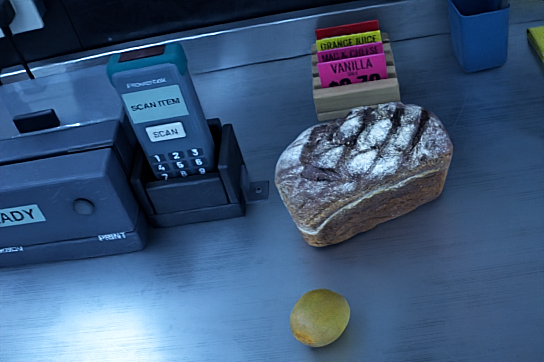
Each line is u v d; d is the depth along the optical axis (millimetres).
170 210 714
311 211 616
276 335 608
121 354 624
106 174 642
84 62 923
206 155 687
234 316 632
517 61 826
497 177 693
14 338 661
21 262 728
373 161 615
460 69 835
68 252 716
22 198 658
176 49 615
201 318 638
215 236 711
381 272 636
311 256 667
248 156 793
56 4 886
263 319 624
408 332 584
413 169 626
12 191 652
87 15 900
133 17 904
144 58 613
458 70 835
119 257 716
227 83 909
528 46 844
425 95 811
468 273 615
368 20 882
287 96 862
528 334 557
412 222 673
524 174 689
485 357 551
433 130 633
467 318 582
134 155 723
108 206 667
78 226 687
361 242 667
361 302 616
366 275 637
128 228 689
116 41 930
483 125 754
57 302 686
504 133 738
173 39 903
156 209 713
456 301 596
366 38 814
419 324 587
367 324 598
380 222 670
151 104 639
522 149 715
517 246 626
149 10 897
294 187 621
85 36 923
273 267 666
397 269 635
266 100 865
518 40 857
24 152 688
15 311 687
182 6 894
